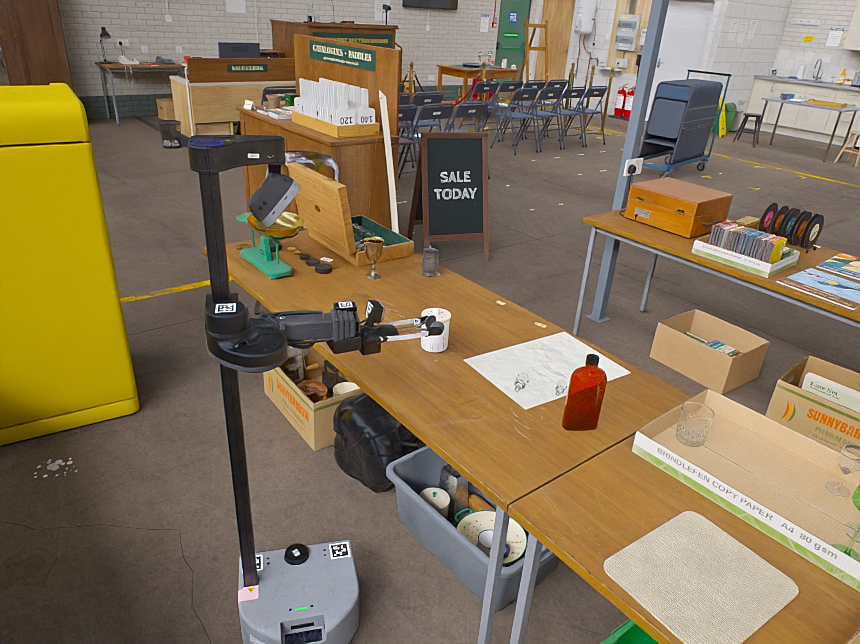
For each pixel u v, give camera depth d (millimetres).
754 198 6880
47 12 7470
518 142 8952
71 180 2266
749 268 2749
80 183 2285
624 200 3546
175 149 7322
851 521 1379
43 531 2143
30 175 2194
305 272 2456
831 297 2536
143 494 2329
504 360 1933
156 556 2079
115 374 2636
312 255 2621
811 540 1258
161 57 8612
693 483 1446
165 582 1990
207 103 7236
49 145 2190
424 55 11578
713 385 3217
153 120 8830
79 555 2062
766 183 7577
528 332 2112
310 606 1759
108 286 2480
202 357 3221
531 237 5235
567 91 8441
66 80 7855
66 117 2183
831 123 10466
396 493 2215
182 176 6289
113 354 2598
